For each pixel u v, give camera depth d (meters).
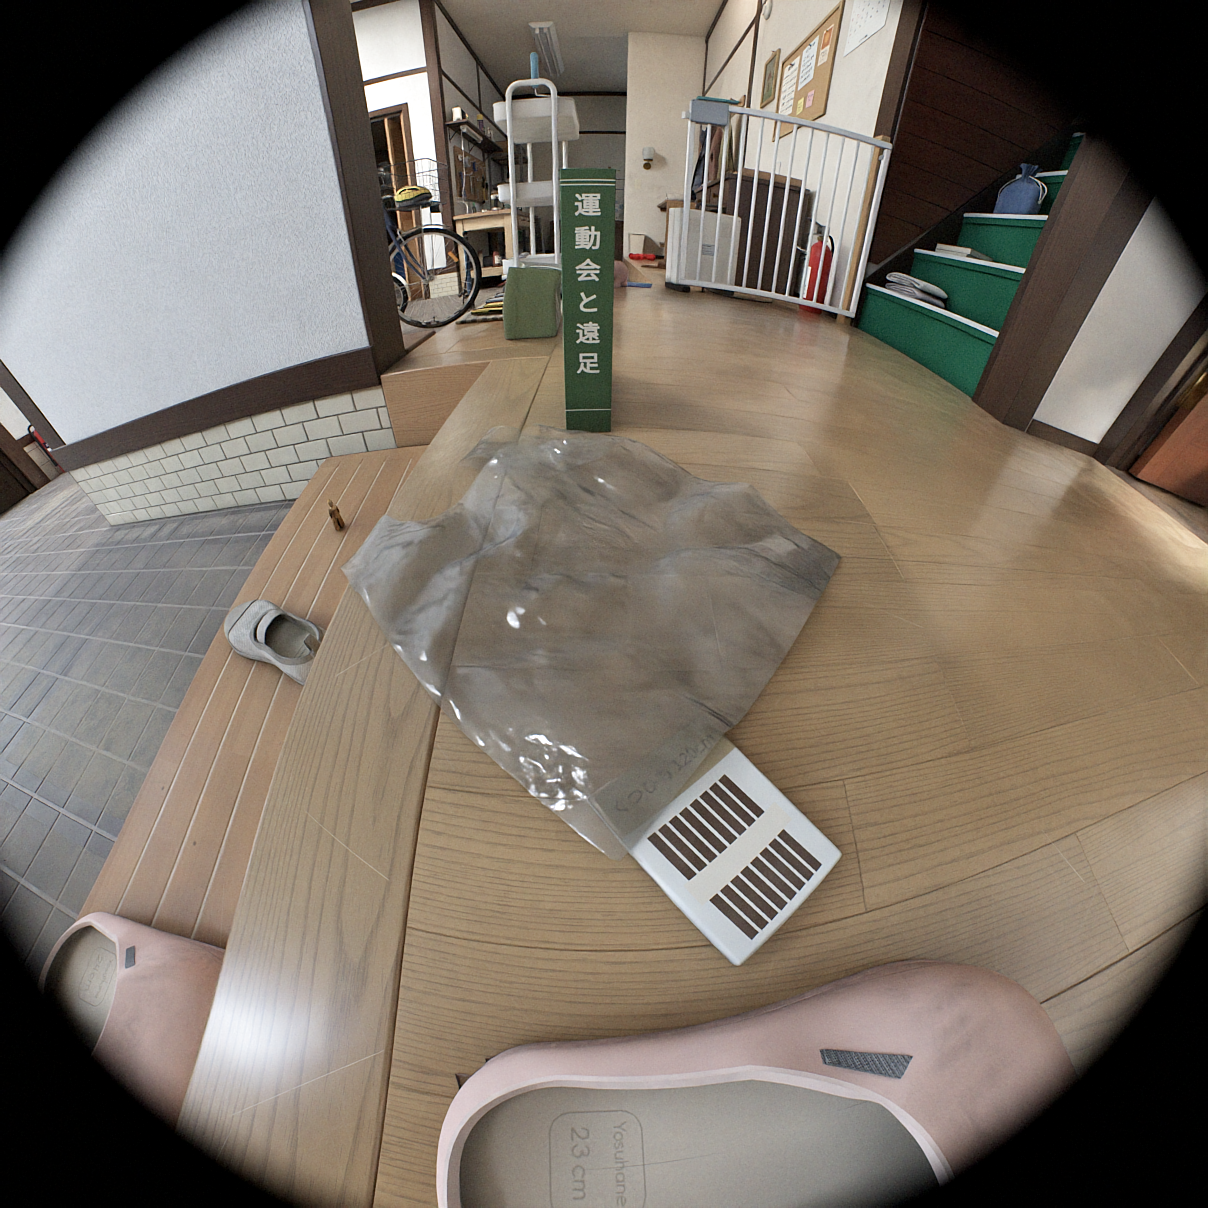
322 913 0.135
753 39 1.252
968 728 0.197
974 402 0.768
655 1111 0.080
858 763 0.193
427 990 0.118
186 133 0.261
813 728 0.210
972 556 0.316
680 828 0.169
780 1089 0.082
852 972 0.118
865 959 0.121
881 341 1.168
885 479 0.401
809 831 0.162
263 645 0.358
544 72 2.639
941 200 0.828
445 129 2.125
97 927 0.143
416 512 0.340
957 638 0.248
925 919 0.127
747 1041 0.083
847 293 1.209
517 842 0.173
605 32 1.925
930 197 0.832
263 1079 0.077
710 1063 0.078
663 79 2.244
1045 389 0.587
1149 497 0.527
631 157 2.924
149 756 0.393
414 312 2.763
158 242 0.362
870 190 0.873
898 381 0.747
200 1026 0.116
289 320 0.536
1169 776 0.140
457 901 0.150
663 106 2.462
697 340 0.754
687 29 1.813
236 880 0.225
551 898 0.154
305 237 0.430
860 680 0.229
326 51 0.240
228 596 0.631
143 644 0.537
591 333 0.348
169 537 0.783
